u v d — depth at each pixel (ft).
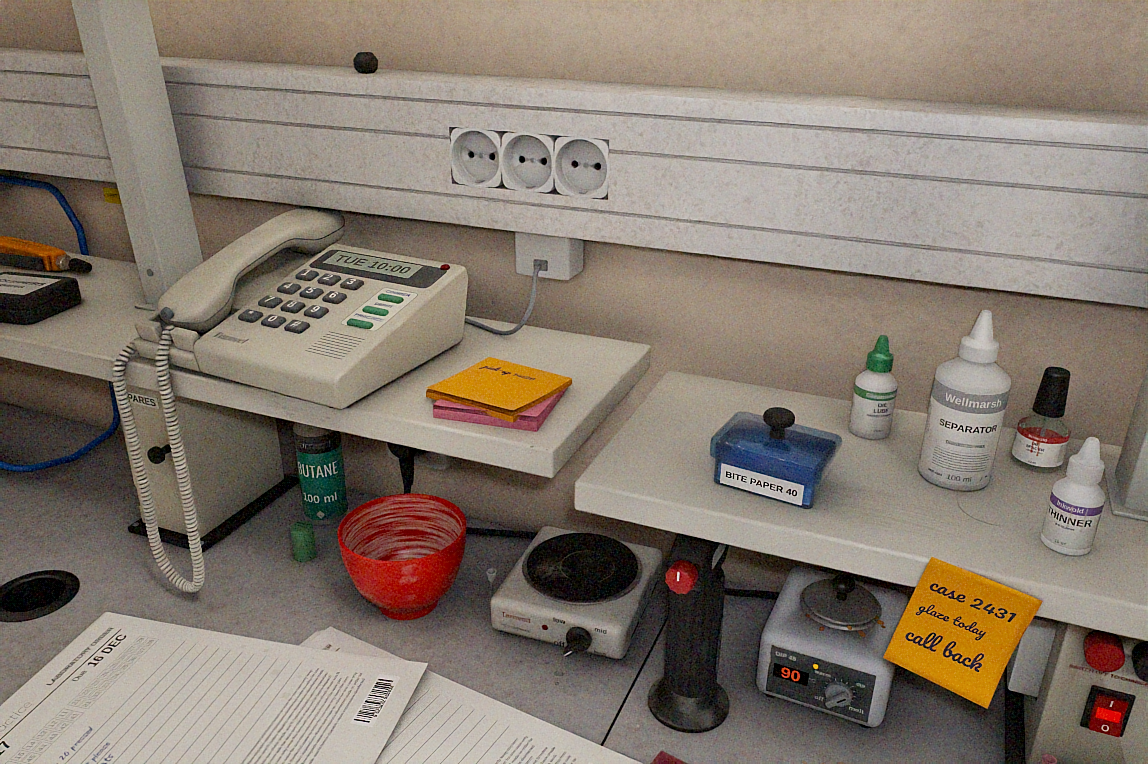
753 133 2.110
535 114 2.296
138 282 3.011
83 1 2.387
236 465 3.042
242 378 2.245
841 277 2.355
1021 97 2.050
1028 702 2.244
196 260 2.826
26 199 3.396
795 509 1.912
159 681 2.377
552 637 2.487
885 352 2.137
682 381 2.497
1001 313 2.239
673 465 2.076
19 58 2.885
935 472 1.993
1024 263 1.994
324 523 3.060
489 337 2.598
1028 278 2.003
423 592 2.514
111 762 2.133
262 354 2.198
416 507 2.756
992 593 1.724
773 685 2.311
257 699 2.319
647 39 2.316
